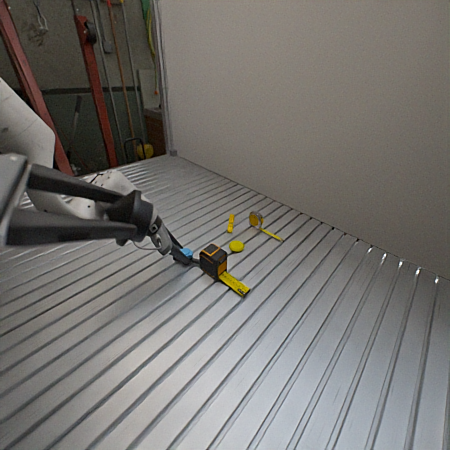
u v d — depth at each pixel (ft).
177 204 3.097
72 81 5.626
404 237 2.232
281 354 1.504
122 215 0.900
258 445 1.138
